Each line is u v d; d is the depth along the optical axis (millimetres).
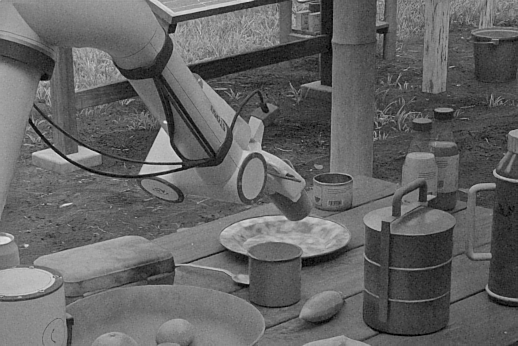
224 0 4991
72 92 5398
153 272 2127
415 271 1928
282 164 2068
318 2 6943
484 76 6451
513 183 1979
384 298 1953
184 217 4798
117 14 1656
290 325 2032
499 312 2035
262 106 2115
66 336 1656
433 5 6167
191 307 1972
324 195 2512
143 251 2155
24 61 1703
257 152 1943
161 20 4877
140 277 2117
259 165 1955
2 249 1953
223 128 1875
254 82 6706
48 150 5554
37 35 1710
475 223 2415
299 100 6228
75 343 1921
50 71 1741
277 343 1973
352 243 2352
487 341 1940
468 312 2042
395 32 6975
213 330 1946
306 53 6191
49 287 1615
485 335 1959
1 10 1706
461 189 4933
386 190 2619
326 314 2012
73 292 2067
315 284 2182
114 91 5561
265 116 2114
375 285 1969
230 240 2343
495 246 2039
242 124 2080
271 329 2022
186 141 1850
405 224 1925
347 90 3307
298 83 6636
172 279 2156
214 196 1968
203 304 1962
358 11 3227
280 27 6913
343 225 2370
